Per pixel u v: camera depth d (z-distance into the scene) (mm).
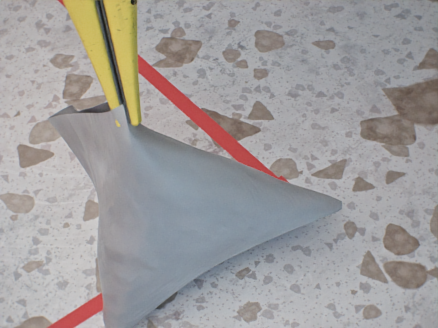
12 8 672
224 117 605
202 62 630
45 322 537
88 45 337
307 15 646
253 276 544
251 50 632
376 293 532
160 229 408
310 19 644
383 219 557
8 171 595
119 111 347
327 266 544
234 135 597
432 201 561
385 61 620
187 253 436
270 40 636
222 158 422
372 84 610
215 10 654
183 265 447
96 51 338
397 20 638
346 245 550
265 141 593
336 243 551
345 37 633
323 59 624
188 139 598
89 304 541
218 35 642
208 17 651
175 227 410
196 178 392
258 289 539
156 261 432
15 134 610
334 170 578
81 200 580
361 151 583
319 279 539
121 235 419
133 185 382
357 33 634
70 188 585
